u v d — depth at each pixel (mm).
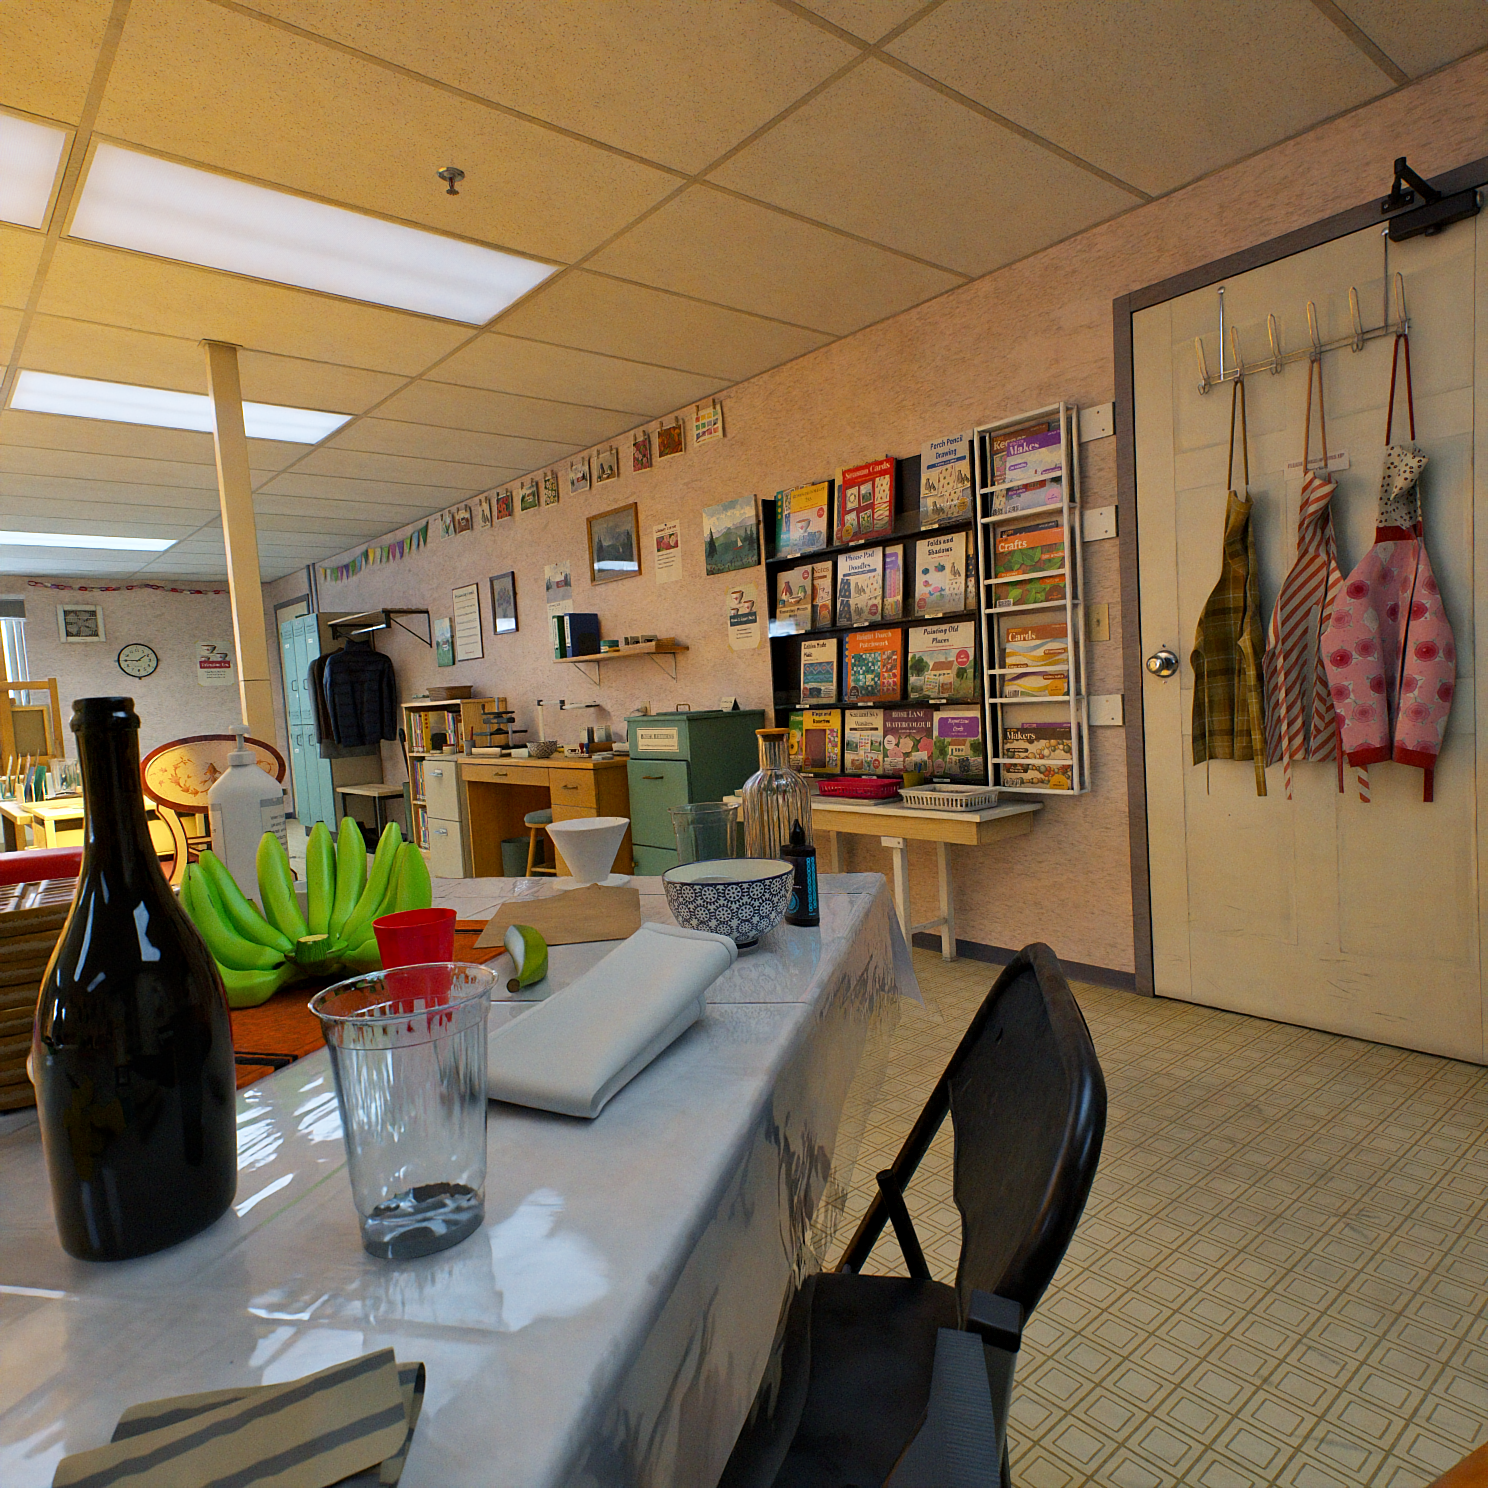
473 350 3670
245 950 1000
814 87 2198
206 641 9380
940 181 2641
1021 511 3134
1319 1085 2375
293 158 2363
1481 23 2173
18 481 5275
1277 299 2613
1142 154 2584
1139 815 3016
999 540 3275
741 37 2019
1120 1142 2143
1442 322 2355
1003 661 3351
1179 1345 1510
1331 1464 1286
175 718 9224
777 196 2663
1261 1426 1350
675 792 4105
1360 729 2448
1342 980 2637
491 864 5485
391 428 4625
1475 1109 2220
